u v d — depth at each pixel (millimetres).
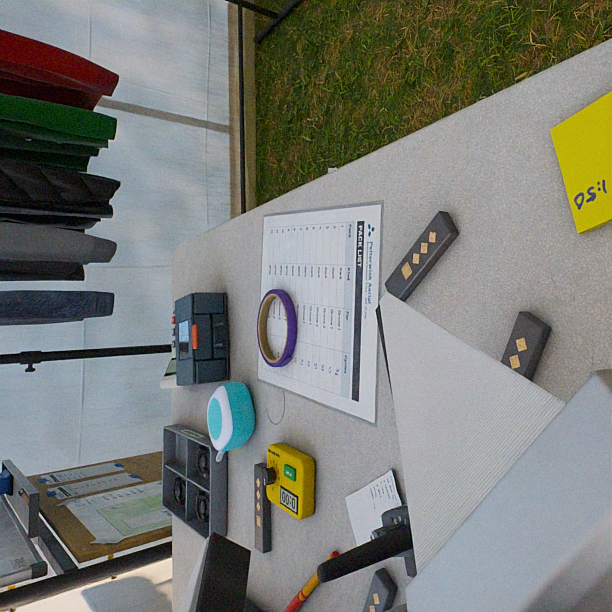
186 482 905
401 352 82
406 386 75
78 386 1857
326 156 1978
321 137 2010
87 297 1444
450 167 507
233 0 2124
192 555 936
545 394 50
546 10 1281
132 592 1701
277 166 2260
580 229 395
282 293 718
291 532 693
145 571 1852
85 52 2013
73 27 1996
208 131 2302
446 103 1521
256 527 736
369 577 570
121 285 1991
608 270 384
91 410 1875
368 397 584
